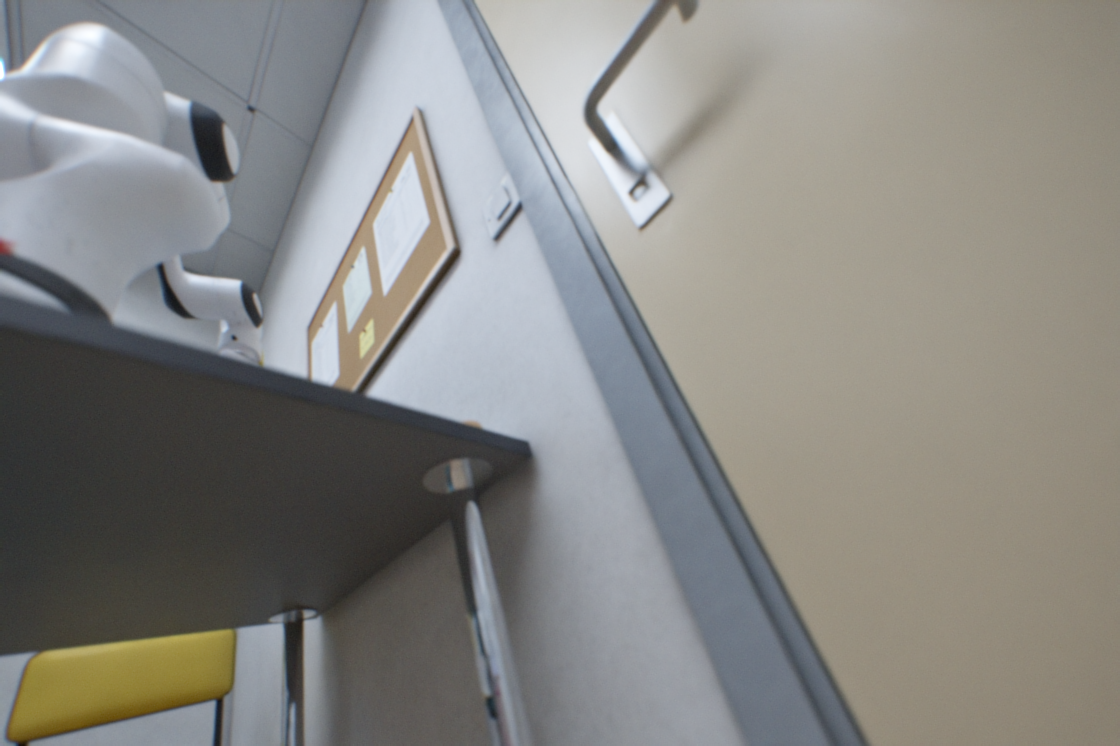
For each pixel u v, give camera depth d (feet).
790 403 1.033
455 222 2.465
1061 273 0.747
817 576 0.943
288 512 1.505
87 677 2.909
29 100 1.308
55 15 4.409
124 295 6.065
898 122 0.955
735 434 1.119
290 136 5.822
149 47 4.775
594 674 1.329
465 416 2.087
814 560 0.951
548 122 1.936
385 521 1.819
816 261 1.037
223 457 1.127
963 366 0.820
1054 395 0.732
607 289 1.512
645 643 1.219
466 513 1.465
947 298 0.852
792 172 1.110
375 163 3.751
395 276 2.908
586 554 1.420
